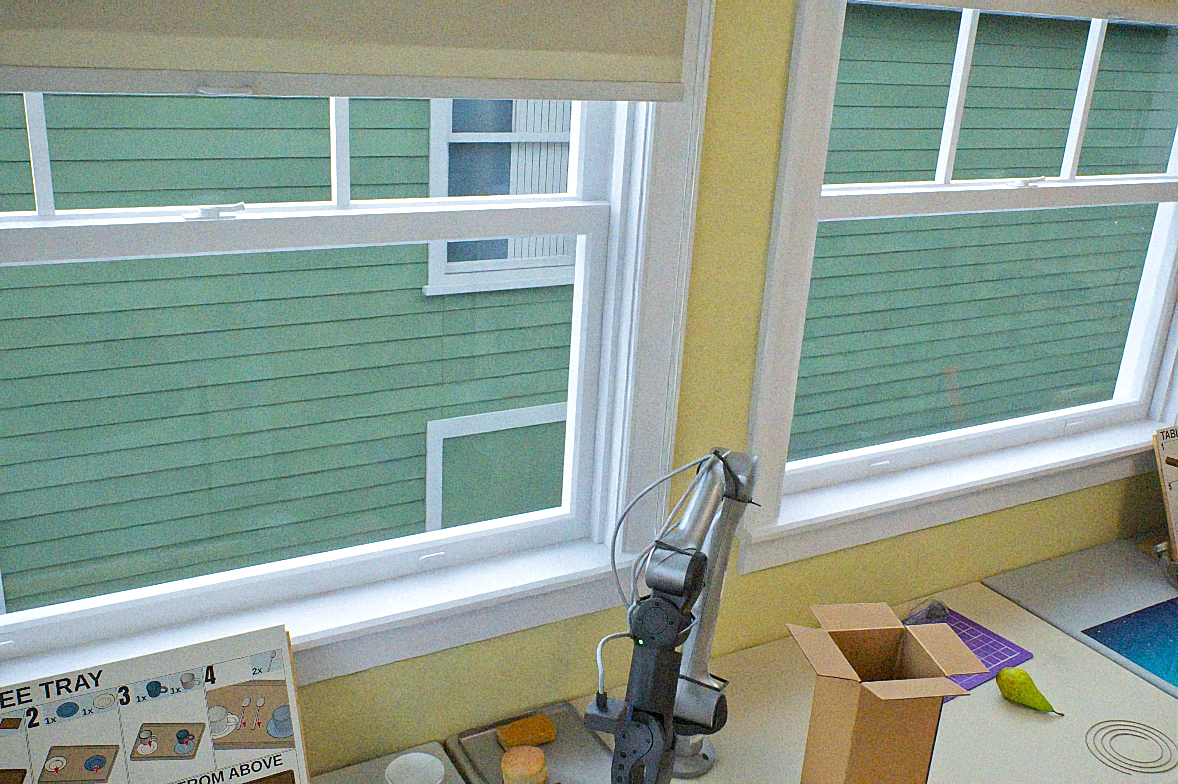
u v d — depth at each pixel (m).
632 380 1.636
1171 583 2.278
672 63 1.460
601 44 1.398
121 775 1.312
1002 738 1.763
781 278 1.705
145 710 1.333
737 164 1.618
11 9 1.066
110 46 1.119
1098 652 2.043
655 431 1.685
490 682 1.701
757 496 1.839
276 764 1.399
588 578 1.674
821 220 1.823
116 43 1.121
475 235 1.506
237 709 1.384
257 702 1.396
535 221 1.546
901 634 1.551
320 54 1.226
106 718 1.311
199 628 1.461
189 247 1.319
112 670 1.320
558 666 1.763
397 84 1.273
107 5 1.106
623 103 1.535
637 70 1.437
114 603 1.424
